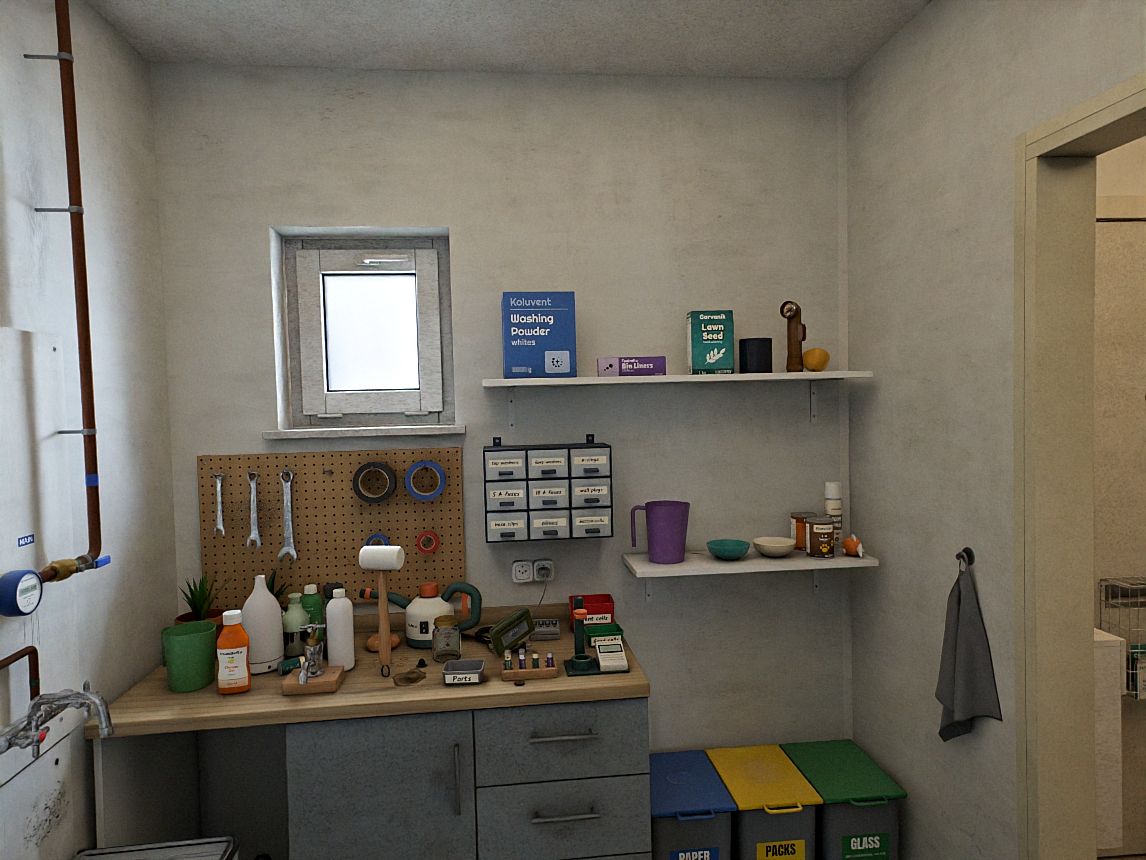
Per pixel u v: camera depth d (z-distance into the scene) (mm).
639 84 2124
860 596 2195
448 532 2093
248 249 2026
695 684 2213
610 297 2139
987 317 1600
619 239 2135
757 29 1880
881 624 2081
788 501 2222
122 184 1811
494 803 1645
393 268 2167
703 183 2155
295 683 1649
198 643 1690
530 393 2125
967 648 1658
